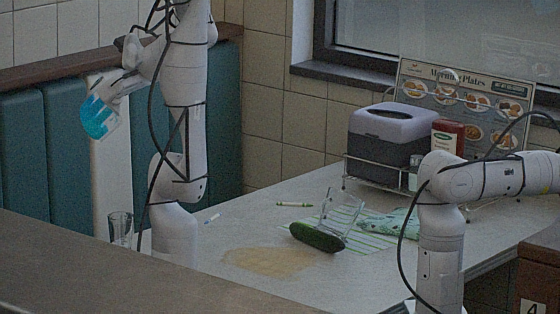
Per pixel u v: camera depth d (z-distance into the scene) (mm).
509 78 3963
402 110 4028
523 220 3851
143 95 4242
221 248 3597
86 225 4132
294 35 4471
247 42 4575
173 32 3023
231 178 4589
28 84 3886
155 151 4310
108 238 4206
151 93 2943
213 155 4510
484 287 4231
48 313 1061
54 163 4009
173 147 4373
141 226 3044
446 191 3103
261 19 4526
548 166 3210
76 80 4051
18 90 3923
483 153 3949
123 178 4222
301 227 3645
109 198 4189
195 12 2985
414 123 3934
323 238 3580
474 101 4029
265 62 4549
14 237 1207
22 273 1133
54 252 1178
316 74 4421
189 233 3105
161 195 3091
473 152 4034
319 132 4477
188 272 1146
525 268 2776
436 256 3162
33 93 3927
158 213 3097
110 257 1171
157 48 3338
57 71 3957
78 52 4124
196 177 3064
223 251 3578
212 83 4464
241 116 4649
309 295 3330
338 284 3397
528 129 4048
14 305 1075
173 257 3106
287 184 4082
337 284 3397
